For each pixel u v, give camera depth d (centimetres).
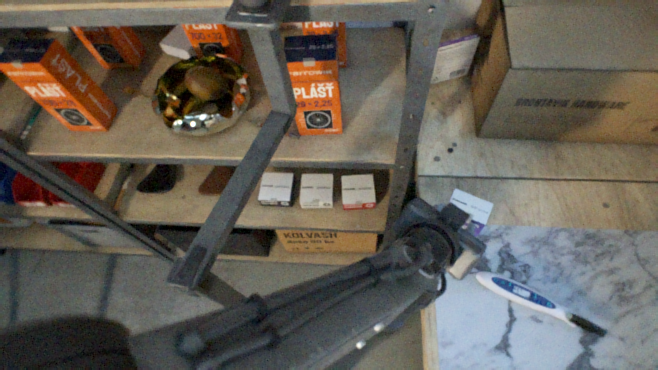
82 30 83.9
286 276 154.6
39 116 87.5
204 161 79.1
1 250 170.7
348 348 22.5
